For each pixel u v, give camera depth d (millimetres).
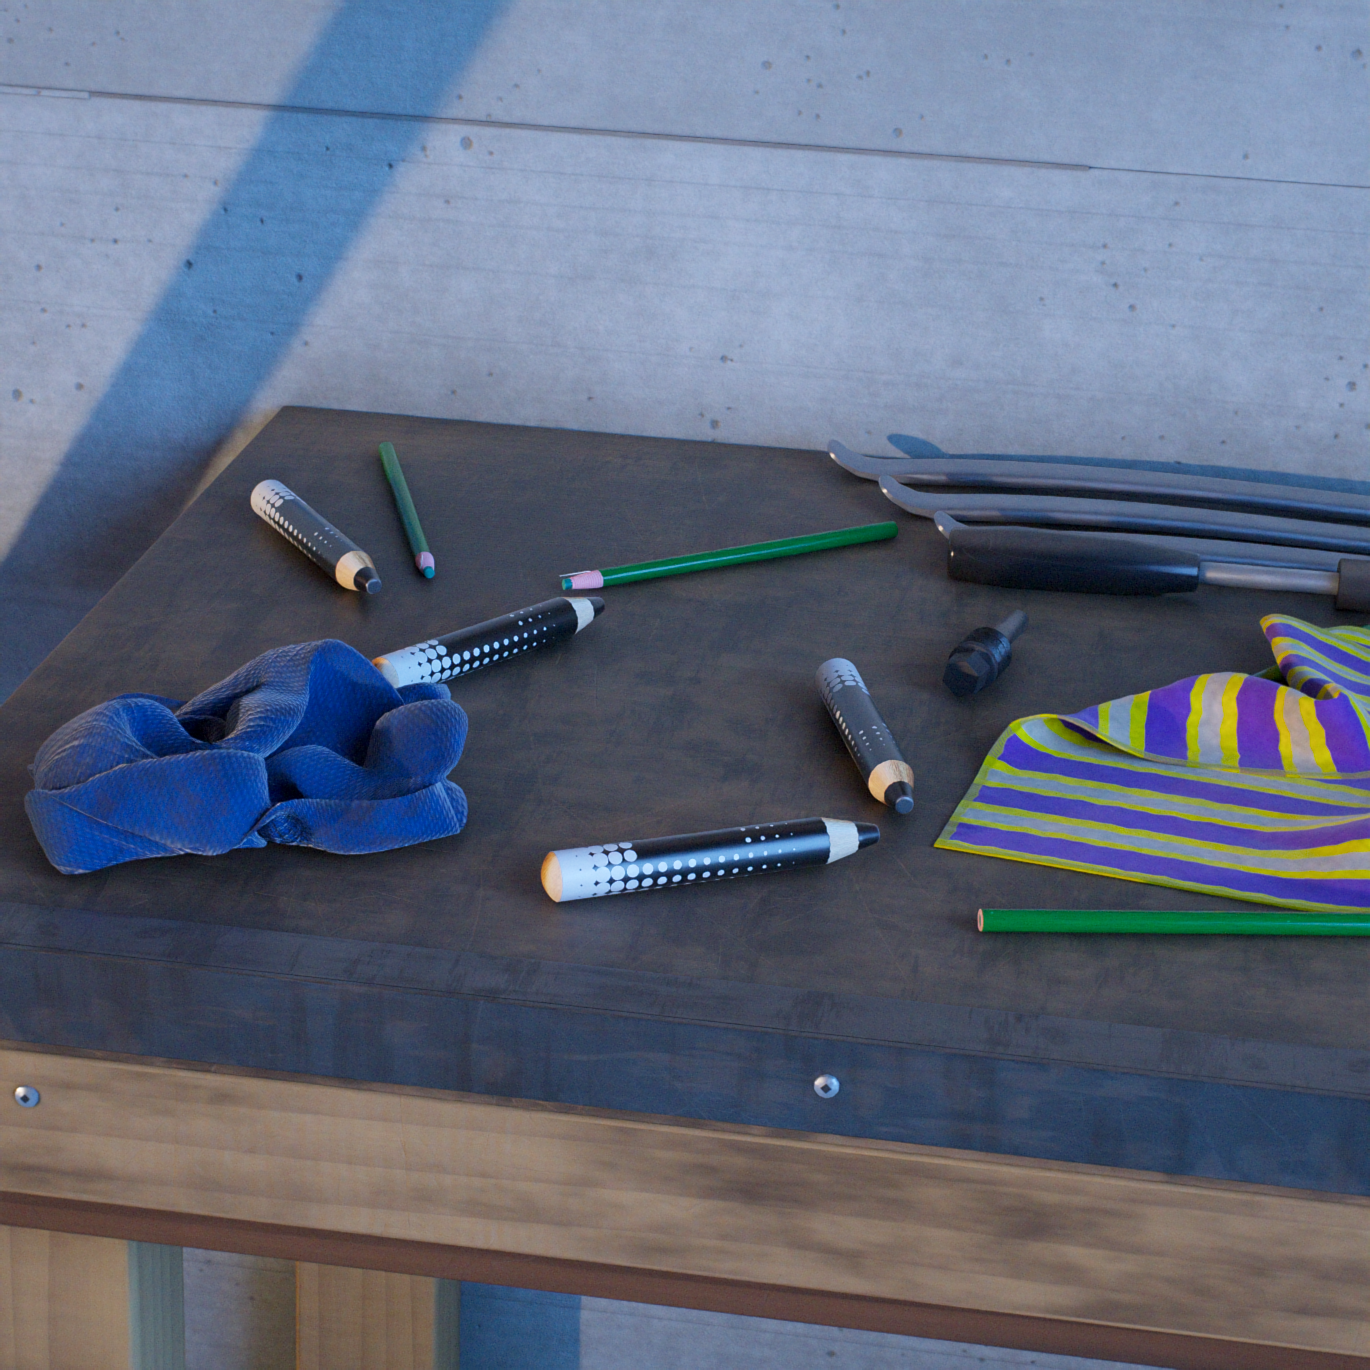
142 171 1593
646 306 1577
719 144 1541
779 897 1125
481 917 1102
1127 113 1505
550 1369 1819
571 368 1595
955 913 1119
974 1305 1065
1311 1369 1065
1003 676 1323
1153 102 1501
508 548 1442
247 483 1510
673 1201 1068
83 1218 1121
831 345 1569
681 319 1577
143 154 1589
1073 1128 1027
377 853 1146
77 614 1690
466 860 1143
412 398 1615
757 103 1531
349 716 1192
